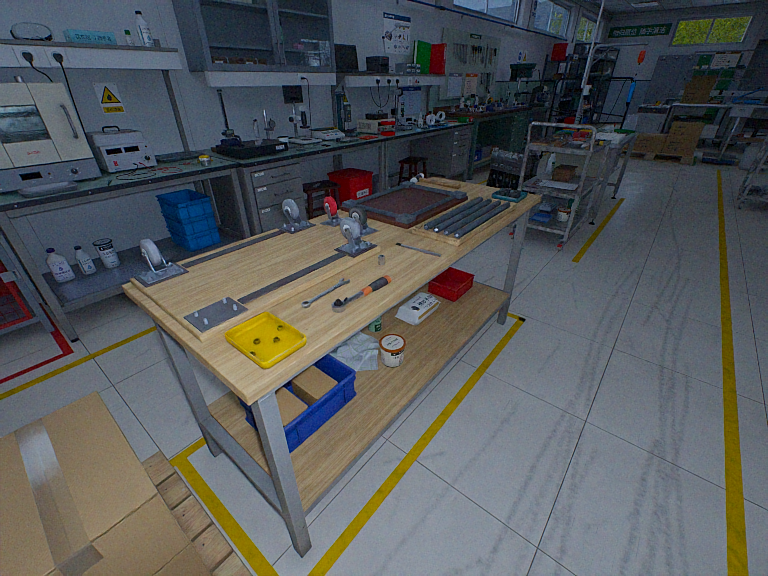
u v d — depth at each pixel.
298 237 1.191
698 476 1.264
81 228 2.307
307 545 1.050
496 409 1.524
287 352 0.697
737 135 7.241
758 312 2.148
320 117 3.482
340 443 1.139
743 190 3.919
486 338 1.941
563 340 1.924
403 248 1.159
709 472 1.275
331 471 1.057
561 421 1.469
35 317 1.932
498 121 5.680
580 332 1.984
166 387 1.639
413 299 1.730
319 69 2.994
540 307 2.203
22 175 1.668
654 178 5.052
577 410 1.517
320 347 0.742
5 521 0.626
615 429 1.434
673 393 1.597
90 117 2.164
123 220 2.475
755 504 1.180
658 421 1.467
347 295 0.907
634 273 2.585
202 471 1.286
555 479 1.256
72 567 0.589
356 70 3.565
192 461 1.320
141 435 1.417
